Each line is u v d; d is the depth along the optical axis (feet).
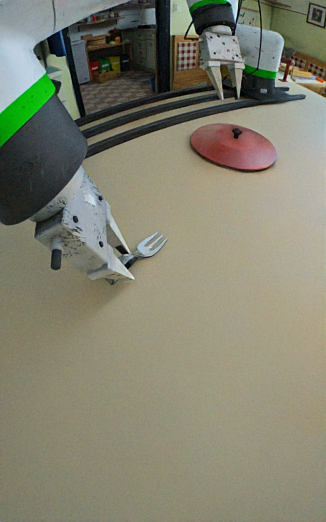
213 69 1.249
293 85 2.983
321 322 0.923
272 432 0.693
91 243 0.621
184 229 1.183
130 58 10.869
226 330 0.916
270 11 4.788
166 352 0.868
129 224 1.197
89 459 0.633
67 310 0.946
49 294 0.982
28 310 0.935
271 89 2.199
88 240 0.608
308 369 0.816
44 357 0.832
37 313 0.931
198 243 1.139
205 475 0.616
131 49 10.309
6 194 0.370
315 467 0.587
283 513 0.484
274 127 1.881
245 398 0.771
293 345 0.874
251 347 0.877
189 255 1.102
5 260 1.073
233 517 0.505
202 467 0.634
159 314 0.950
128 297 0.987
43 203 0.433
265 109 2.129
